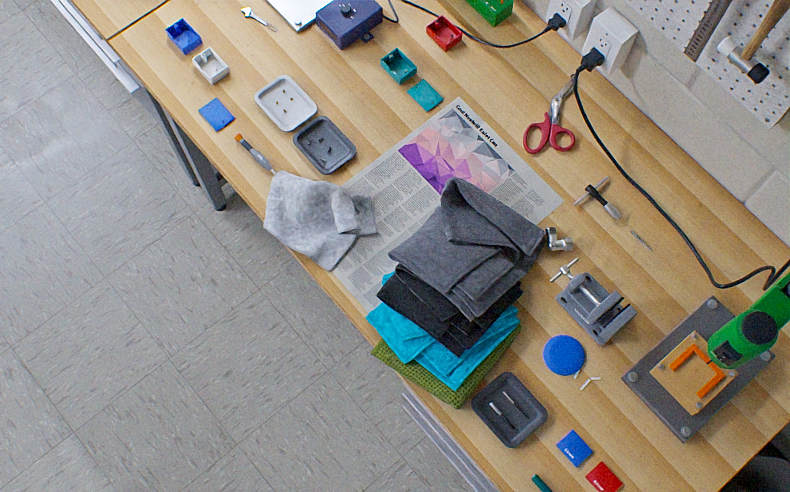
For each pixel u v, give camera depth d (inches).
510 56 71.85
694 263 65.72
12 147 105.91
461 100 70.34
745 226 66.80
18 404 95.13
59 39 111.28
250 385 96.11
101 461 93.12
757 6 51.70
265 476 92.75
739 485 92.75
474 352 61.94
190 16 72.90
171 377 96.33
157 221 102.74
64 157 105.51
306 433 94.35
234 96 70.30
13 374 96.27
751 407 61.98
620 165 68.50
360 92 70.54
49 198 103.63
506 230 64.60
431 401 61.91
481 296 61.65
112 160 105.44
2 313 98.67
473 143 69.01
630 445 60.98
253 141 68.91
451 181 64.62
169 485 92.33
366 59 71.62
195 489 92.21
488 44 71.38
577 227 66.64
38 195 103.75
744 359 52.04
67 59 110.27
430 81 70.96
